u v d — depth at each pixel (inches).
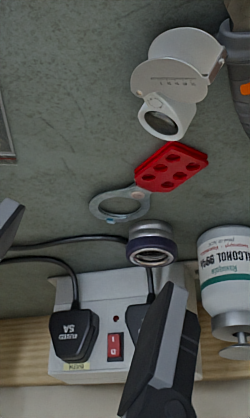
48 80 12.30
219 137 13.73
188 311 5.84
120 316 19.96
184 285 19.60
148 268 19.69
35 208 17.61
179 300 5.71
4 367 26.44
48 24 10.88
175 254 17.35
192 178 15.46
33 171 15.67
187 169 14.46
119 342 19.11
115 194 16.00
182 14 10.45
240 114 11.83
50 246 19.46
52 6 10.48
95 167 15.29
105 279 21.23
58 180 16.02
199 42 10.15
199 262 17.83
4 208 5.94
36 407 25.28
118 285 20.80
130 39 11.08
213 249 17.28
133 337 18.25
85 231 18.83
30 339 26.76
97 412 23.88
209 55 10.30
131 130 13.71
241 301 16.01
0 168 15.65
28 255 20.93
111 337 19.28
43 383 25.11
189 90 10.11
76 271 22.03
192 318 5.77
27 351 26.42
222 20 10.52
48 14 10.66
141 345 5.72
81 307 20.93
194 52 10.47
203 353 22.62
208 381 22.61
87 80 12.22
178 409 4.46
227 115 12.97
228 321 15.85
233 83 11.04
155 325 5.51
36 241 19.78
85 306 20.88
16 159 15.19
